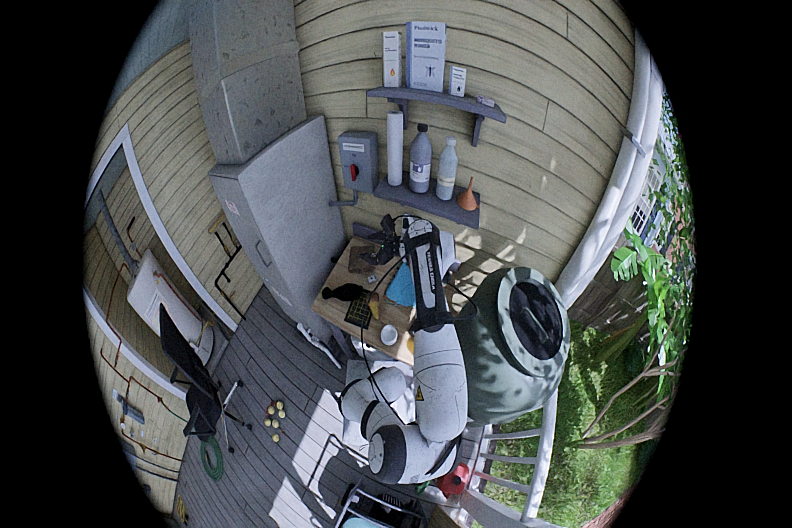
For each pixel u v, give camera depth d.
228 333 1.620
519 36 0.292
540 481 0.312
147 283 0.542
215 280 1.302
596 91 0.203
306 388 1.415
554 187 0.533
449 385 0.274
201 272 1.164
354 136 0.750
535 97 0.396
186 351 0.728
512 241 0.791
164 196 0.626
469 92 0.512
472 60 0.433
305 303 1.024
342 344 1.284
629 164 0.162
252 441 1.019
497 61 0.393
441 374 0.288
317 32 0.521
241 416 1.132
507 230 0.767
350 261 1.113
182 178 0.779
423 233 0.430
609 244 0.370
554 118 0.391
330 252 1.175
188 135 0.712
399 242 0.610
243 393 1.276
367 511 0.817
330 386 1.445
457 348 0.325
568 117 0.351
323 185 0.947
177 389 0.736
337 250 1.252
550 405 0.508
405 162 0.814
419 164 0.639
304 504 0.782
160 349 0.764
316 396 1.383
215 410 0.774
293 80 0.585
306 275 0.986
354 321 0.896
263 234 0.645
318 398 1.374
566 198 0.518
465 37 0.393
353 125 0.795
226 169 0.542
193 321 1.167
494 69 0.416
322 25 0.496
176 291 0.988
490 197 0.721
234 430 1.022
